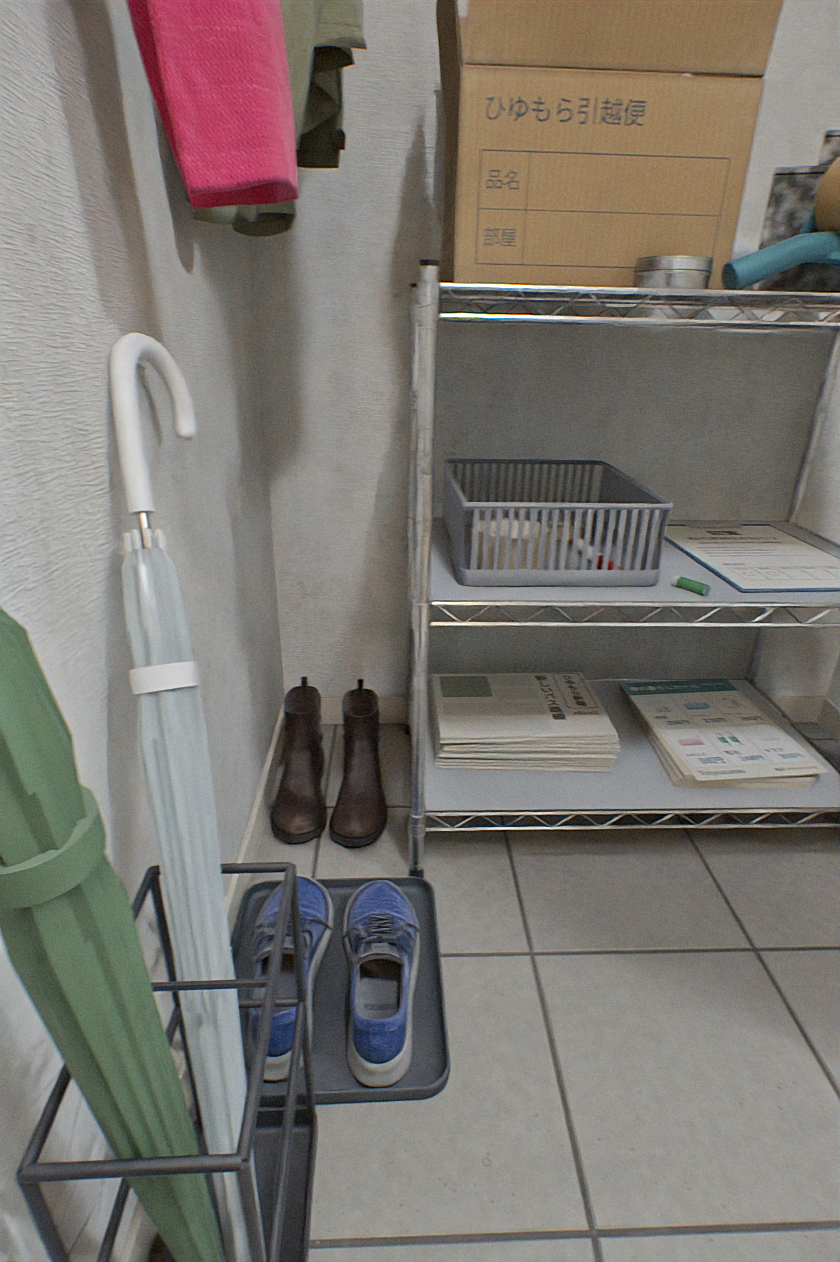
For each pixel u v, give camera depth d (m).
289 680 1.337
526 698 1.114
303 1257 0.564
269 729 1.182
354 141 0.968
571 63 0.686
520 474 1.181
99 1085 0.306
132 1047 0.308
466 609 1.286
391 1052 0.705
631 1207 0.626
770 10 0.665
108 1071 0.300
